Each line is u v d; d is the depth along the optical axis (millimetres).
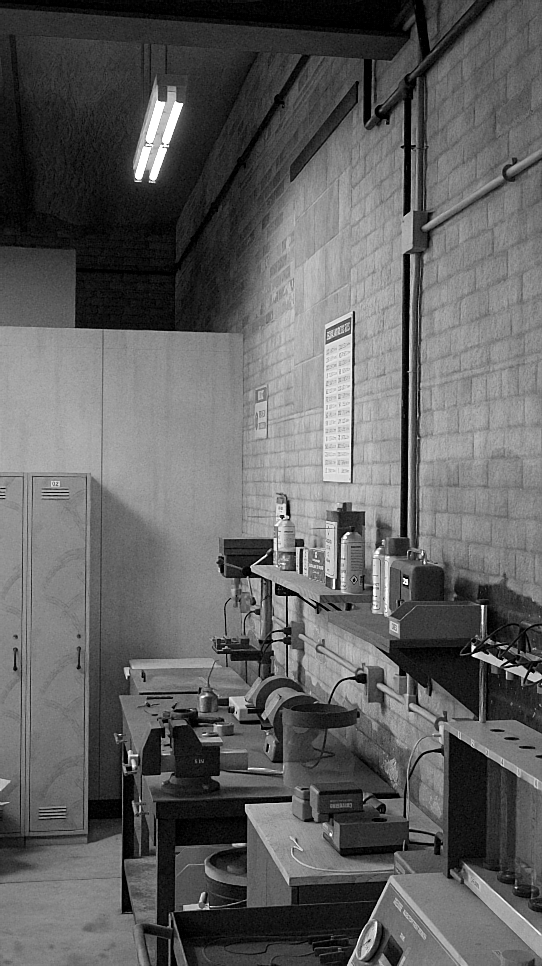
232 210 7075
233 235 7031
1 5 3389
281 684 4172
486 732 2059
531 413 2664
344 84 4400
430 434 3375
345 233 4368
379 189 3915
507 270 2815
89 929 4904
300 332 5131
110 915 5063
